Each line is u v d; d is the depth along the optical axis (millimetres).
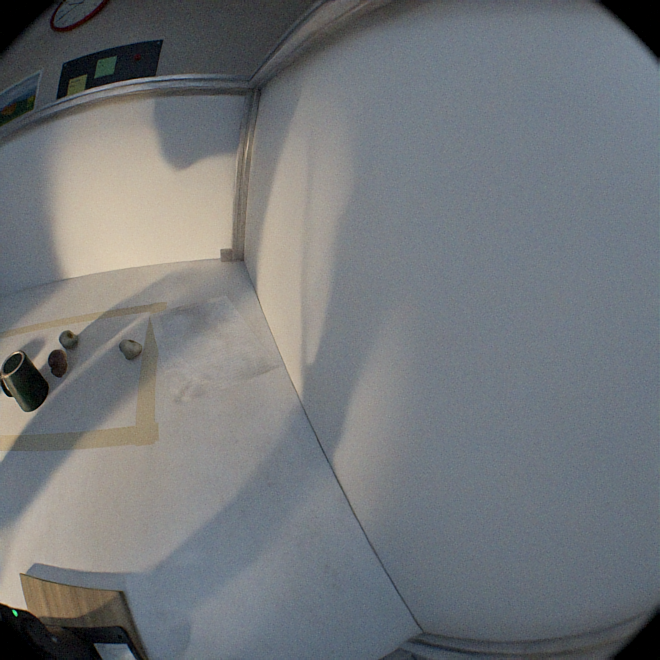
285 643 151
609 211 55
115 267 674
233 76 441
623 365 60
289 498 313
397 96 142
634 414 53
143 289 620
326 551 261
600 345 70
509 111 79
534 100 64
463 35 72
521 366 109
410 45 109
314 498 319
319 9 129
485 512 127
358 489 290
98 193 504
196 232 745
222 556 229
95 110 333
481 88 85
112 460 277
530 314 102
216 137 576
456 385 151
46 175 358
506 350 117
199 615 156
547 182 78
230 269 785
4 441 187
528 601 75
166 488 277
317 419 386
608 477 59
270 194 474
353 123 199
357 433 277
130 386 386
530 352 104
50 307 473
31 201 367
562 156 66
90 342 432
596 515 59
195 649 114
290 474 342
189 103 470
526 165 84
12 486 148
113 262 660
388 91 148
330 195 261
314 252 318
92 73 285
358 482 288
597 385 72
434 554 169
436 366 166
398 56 124
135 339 475
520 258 102
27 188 333
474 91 90
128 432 321
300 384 437
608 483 58
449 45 84
